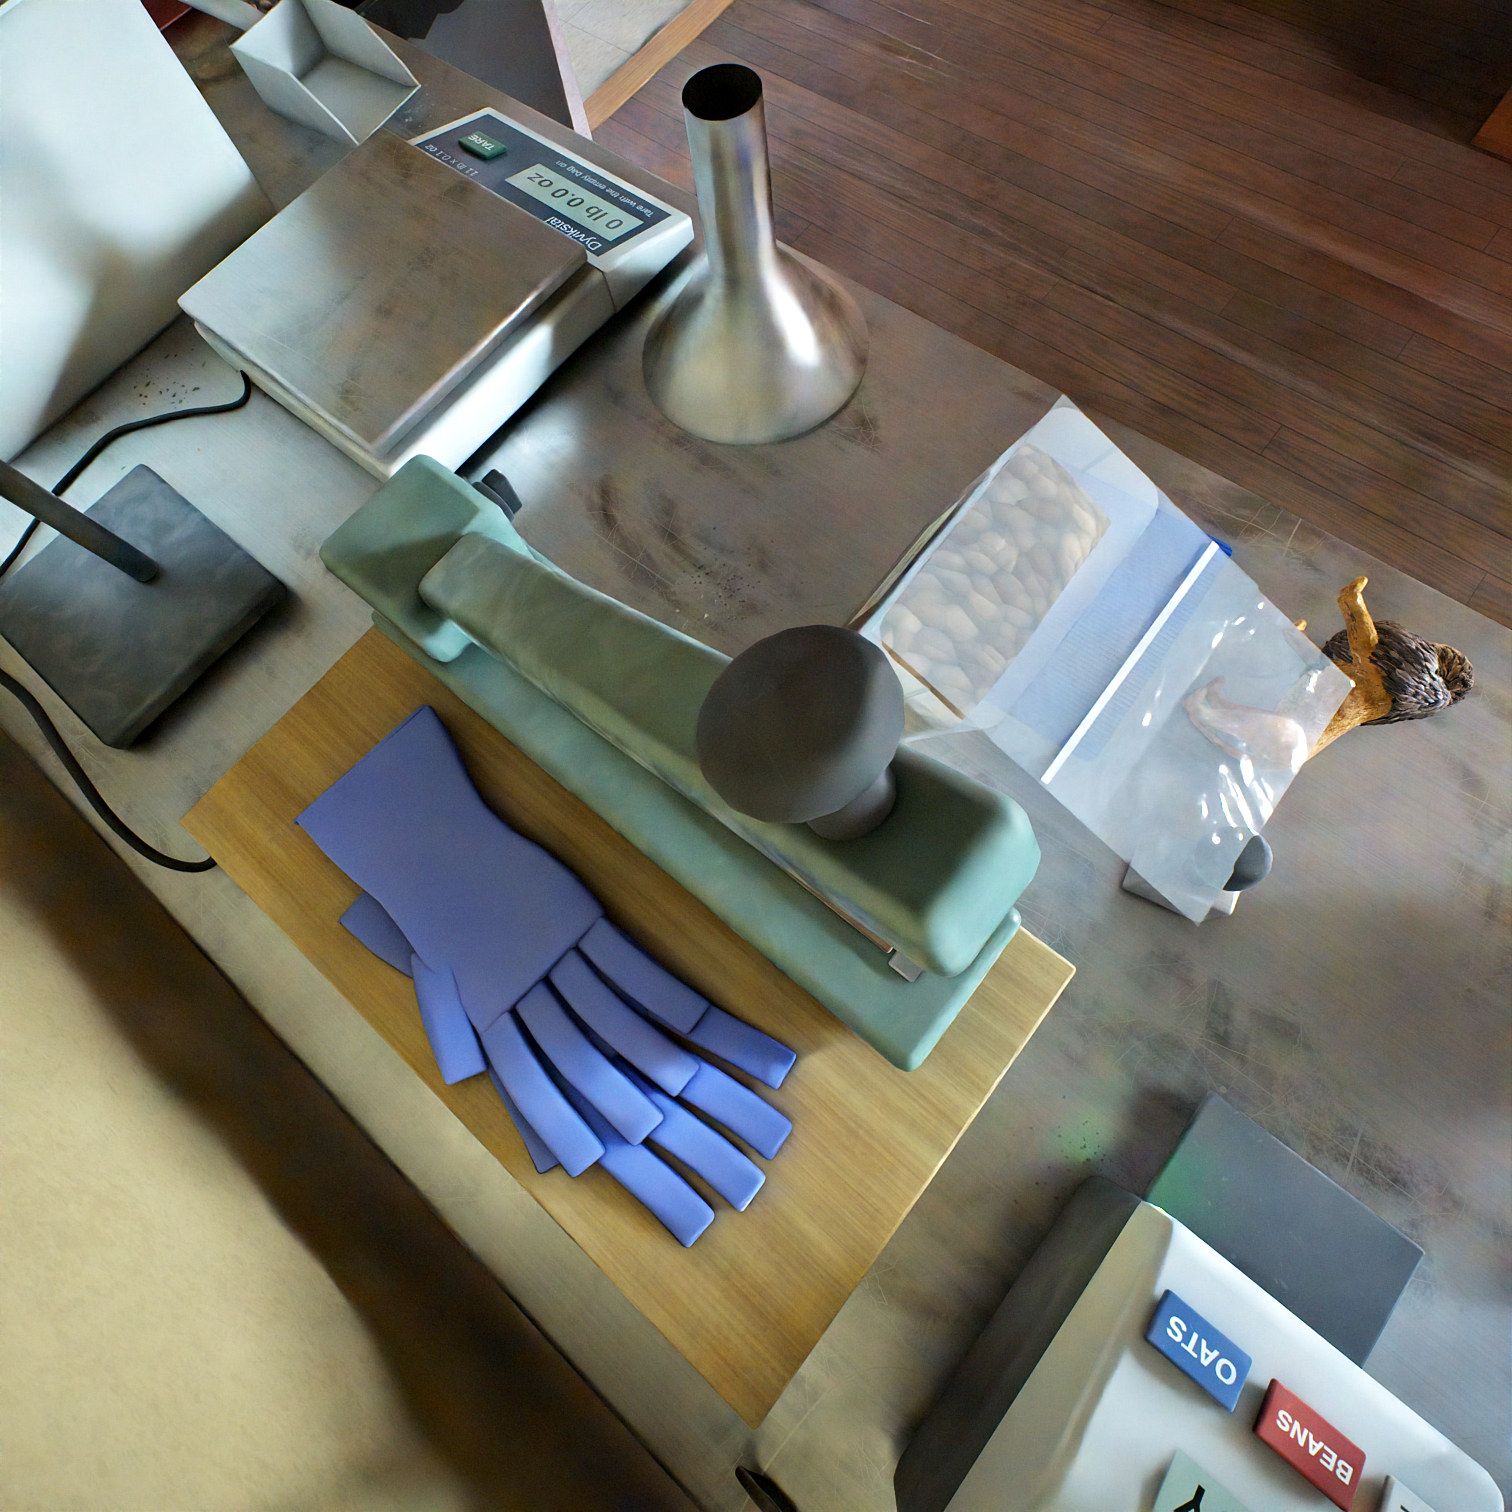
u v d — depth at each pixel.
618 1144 0.344
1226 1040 0.424
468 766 0.413
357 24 0.700
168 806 0.527
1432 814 0.450
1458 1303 0.379
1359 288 1.592
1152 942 0.443
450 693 0.427
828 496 0.554
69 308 0.602
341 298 0.560
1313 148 1.715
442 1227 0.480
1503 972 0.422
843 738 0.136
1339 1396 0.282
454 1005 0.362
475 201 0.578
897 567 0.435
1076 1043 0.431
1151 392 1.562
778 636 0.157
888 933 0.160
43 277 0.580
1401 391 1.510
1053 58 1.874
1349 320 1.571
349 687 0.434
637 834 0.340
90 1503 0.235
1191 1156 0.369
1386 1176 0.398
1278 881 0.447
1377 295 1.582
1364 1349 0.341
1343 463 1.475
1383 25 1.806
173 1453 0.263
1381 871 0.443
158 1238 0.330
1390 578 0.496
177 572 0.559
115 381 0.652
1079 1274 0.339
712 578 0.542
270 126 0.734
